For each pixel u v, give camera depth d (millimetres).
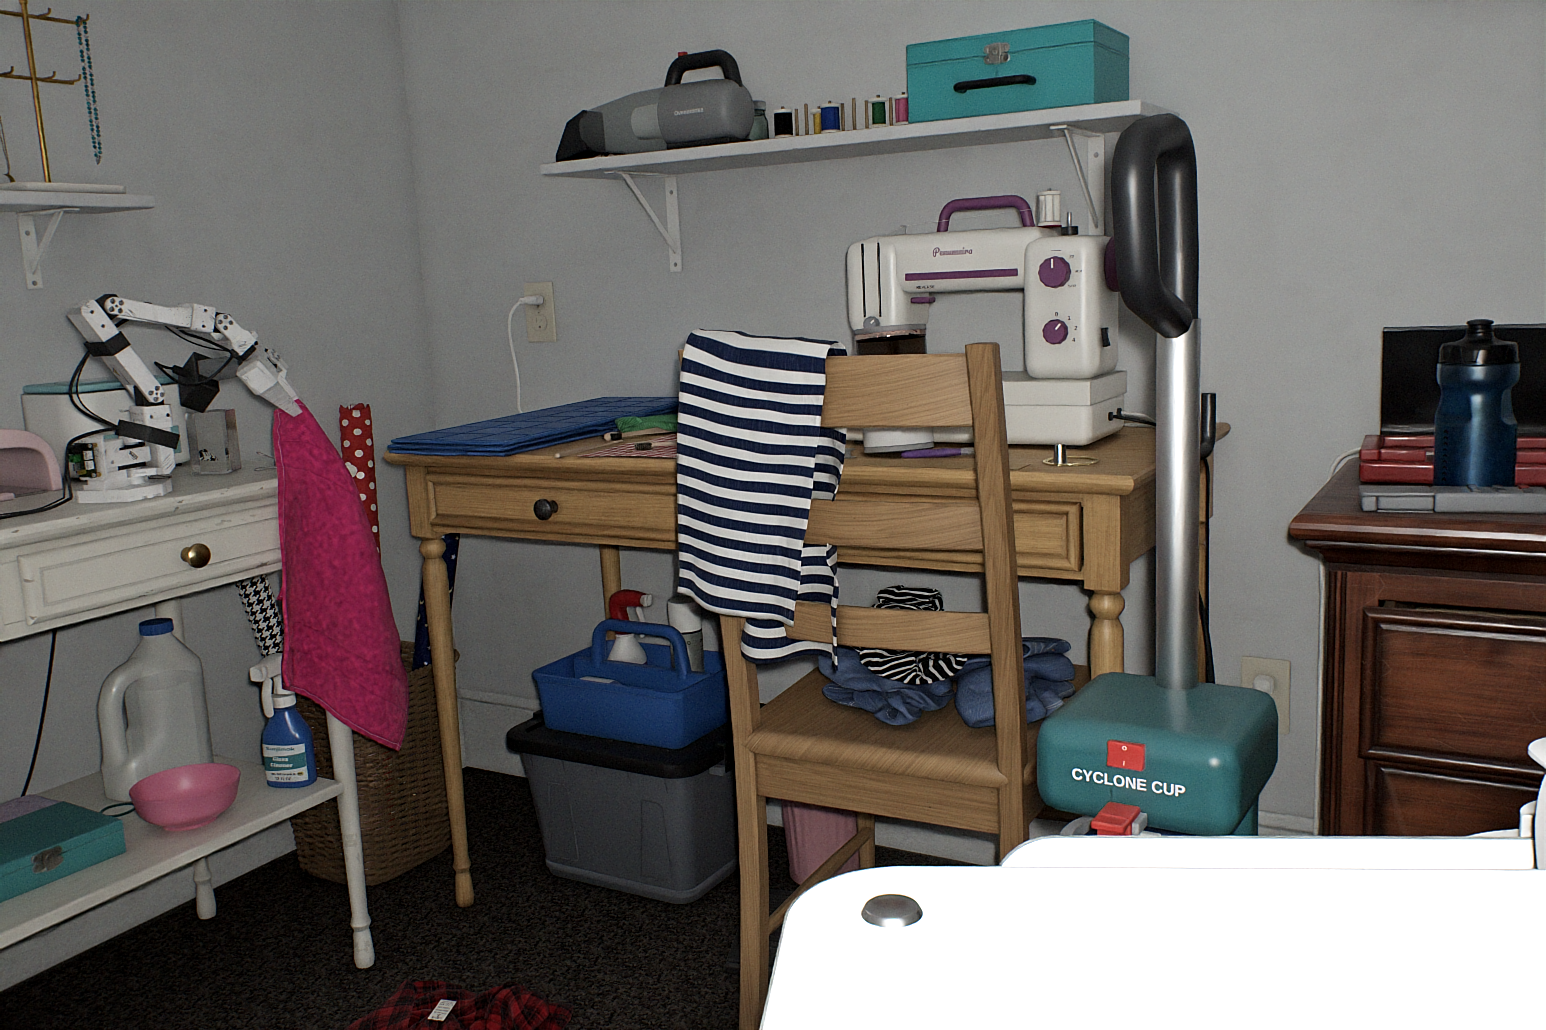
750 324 2298
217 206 2245
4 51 1926
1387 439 1653
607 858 2190
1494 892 245
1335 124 1787
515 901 2180
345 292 2492
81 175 2036
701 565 1487
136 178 2115
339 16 2450
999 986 220
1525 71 1669
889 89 2097
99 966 2029
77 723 2070
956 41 1828
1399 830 1436
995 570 1395
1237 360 1903
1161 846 340
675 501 1796
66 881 1632
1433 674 1337
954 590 2190
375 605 1858
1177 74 1877
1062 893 252
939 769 1496
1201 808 918
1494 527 1320
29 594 1501
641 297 2403
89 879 1635
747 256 2278
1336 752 1464
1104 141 1941
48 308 2000
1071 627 2098
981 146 2038
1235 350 1902
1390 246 1779
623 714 2140
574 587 2600
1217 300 1903
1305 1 1780
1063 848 343
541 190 2474
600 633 2261
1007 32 1791
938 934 239
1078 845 342
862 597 2279
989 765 1472
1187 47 1864
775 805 2425
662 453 1828
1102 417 1710
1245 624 1961
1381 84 1752
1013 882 257
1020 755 1451
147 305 1643
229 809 1840
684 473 1478
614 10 2327
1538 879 249
